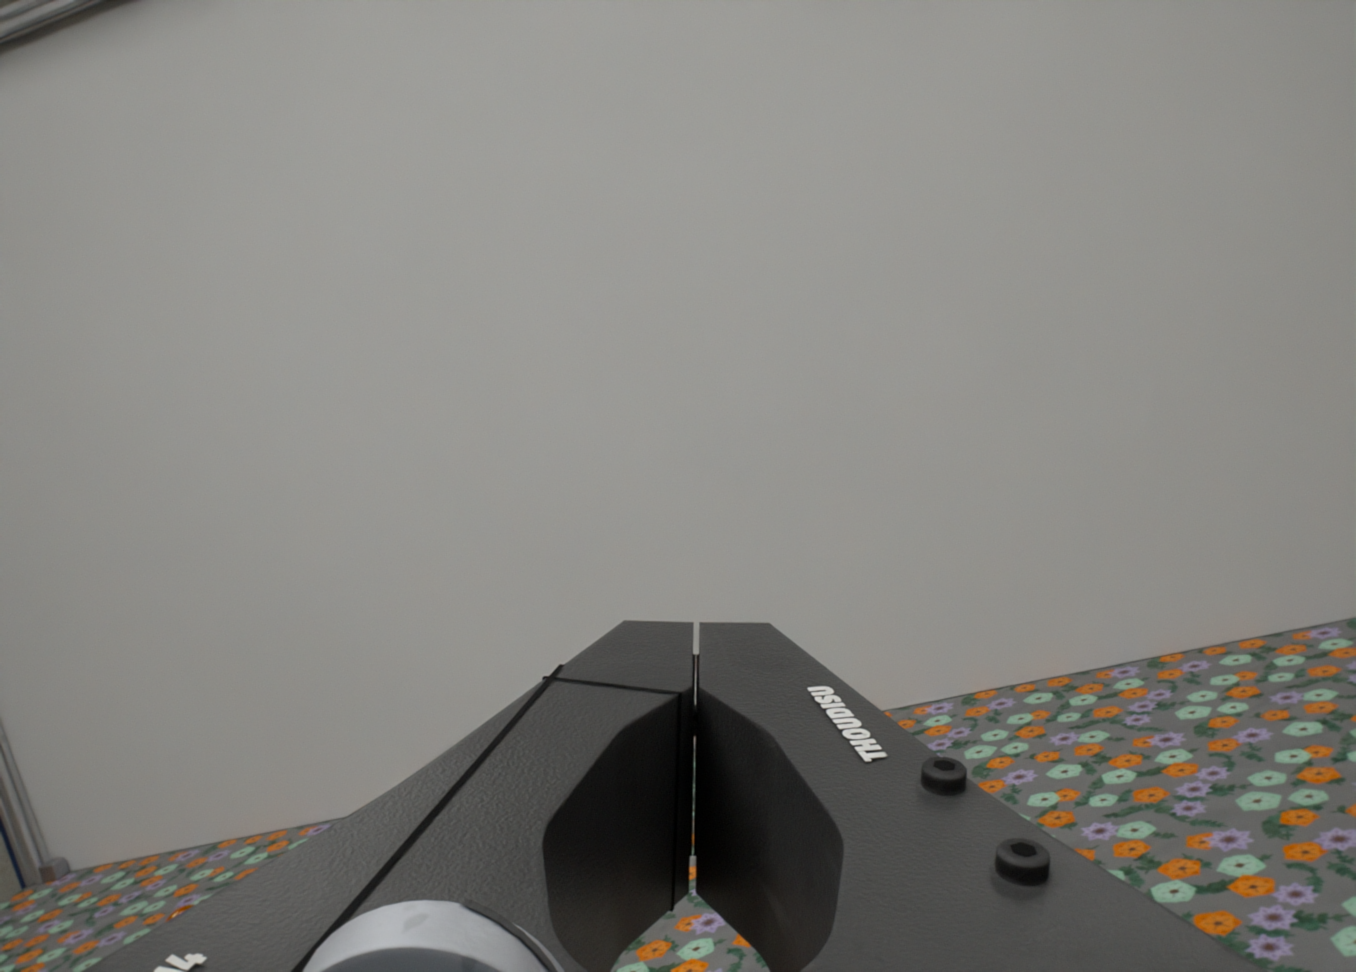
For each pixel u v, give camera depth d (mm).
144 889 1028
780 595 956
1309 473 859
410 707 1043
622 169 920
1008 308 880
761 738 110
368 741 1057
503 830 90
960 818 92
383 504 1013
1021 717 857
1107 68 838
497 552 999
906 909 80
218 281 1007
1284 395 853
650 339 940
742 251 913
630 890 114
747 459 941
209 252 1003
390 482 1008
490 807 93
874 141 878
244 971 72
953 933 77
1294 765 665
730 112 896
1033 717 850
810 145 888
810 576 948
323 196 974
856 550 937
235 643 1067
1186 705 795
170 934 76
